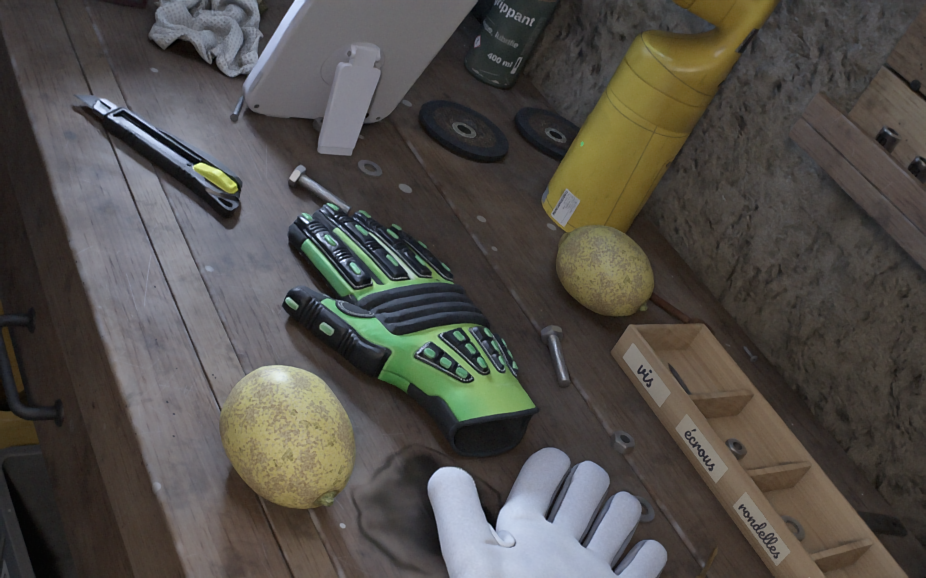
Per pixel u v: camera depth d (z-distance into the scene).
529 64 1.365
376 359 0.755
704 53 0.973
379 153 1.037
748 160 1.100
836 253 1.019
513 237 1.024
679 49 0.985
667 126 1.006
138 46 0.997
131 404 0.660
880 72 0.922
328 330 0.767
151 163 0.867
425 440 0.753
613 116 1.020
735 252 1.108
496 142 1.142
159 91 0.952
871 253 0.988
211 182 0.860
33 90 0.869
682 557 0.773
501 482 0.753
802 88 1.056
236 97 1.002
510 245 1.010
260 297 0.794
